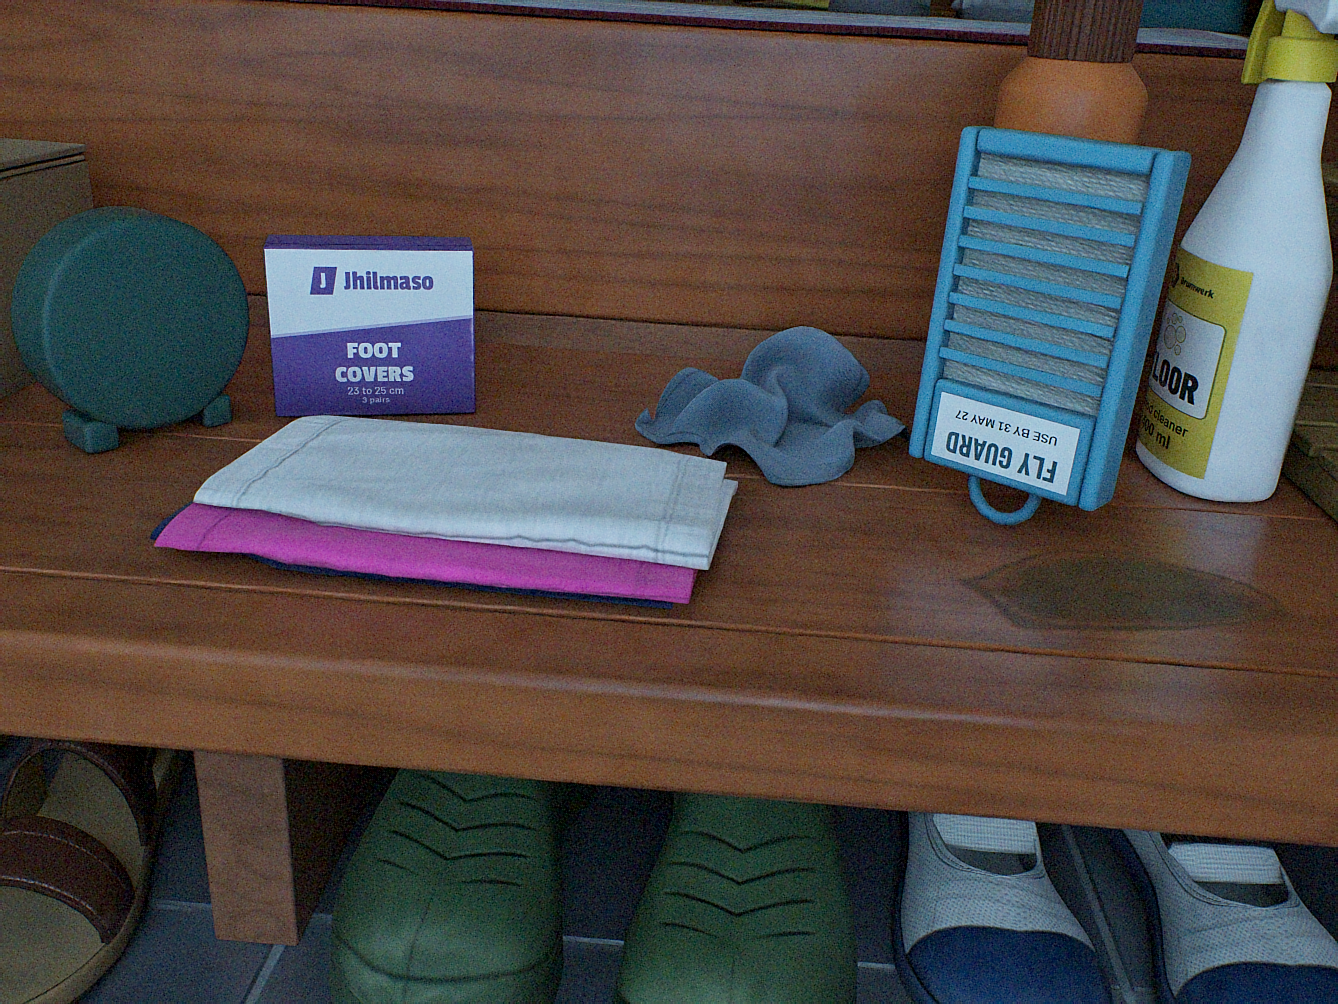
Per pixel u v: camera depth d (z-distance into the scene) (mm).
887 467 633
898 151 742
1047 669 450
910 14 1210
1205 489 608
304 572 490
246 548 478
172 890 605
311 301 629
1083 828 690
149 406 599
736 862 529
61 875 546
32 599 458
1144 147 488
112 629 441
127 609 455
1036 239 523
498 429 654
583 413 686
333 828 617
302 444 555
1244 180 577
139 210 587
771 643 457
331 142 762
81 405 575
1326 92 555
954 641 467
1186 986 549
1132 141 600
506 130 752
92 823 623
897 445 665
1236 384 585
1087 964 543
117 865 568
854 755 430
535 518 484
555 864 557
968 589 508
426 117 752
